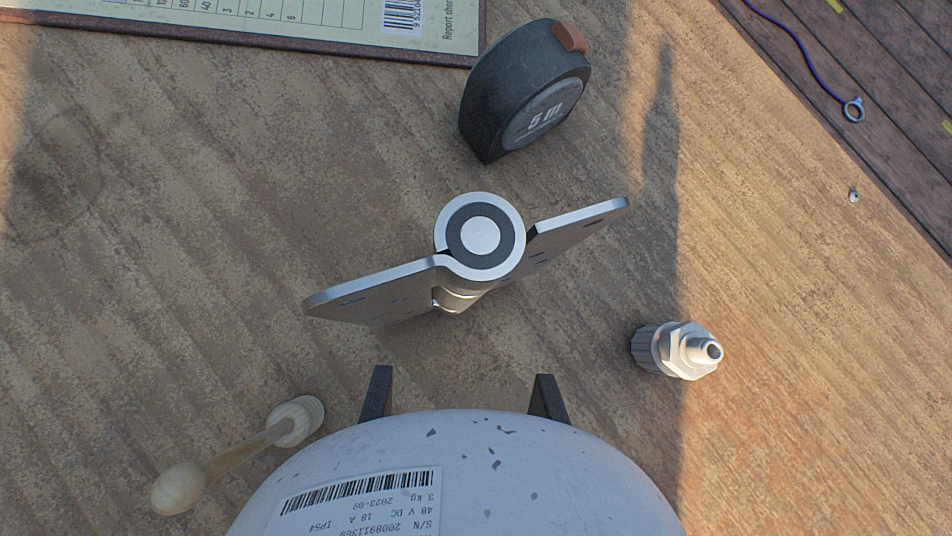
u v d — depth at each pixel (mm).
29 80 217
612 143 262
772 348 248
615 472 55
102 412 190
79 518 180
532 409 93
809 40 1398
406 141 241
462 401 215
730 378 240
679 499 221
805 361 250
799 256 265
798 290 260
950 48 1495
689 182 265
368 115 241
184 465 101
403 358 215
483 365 220
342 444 55
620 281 243
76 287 199
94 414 189
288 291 213
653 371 223
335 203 227
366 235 226
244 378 202
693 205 262
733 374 241
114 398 192
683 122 274
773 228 267
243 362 203
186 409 195
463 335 222
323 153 232
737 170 272
